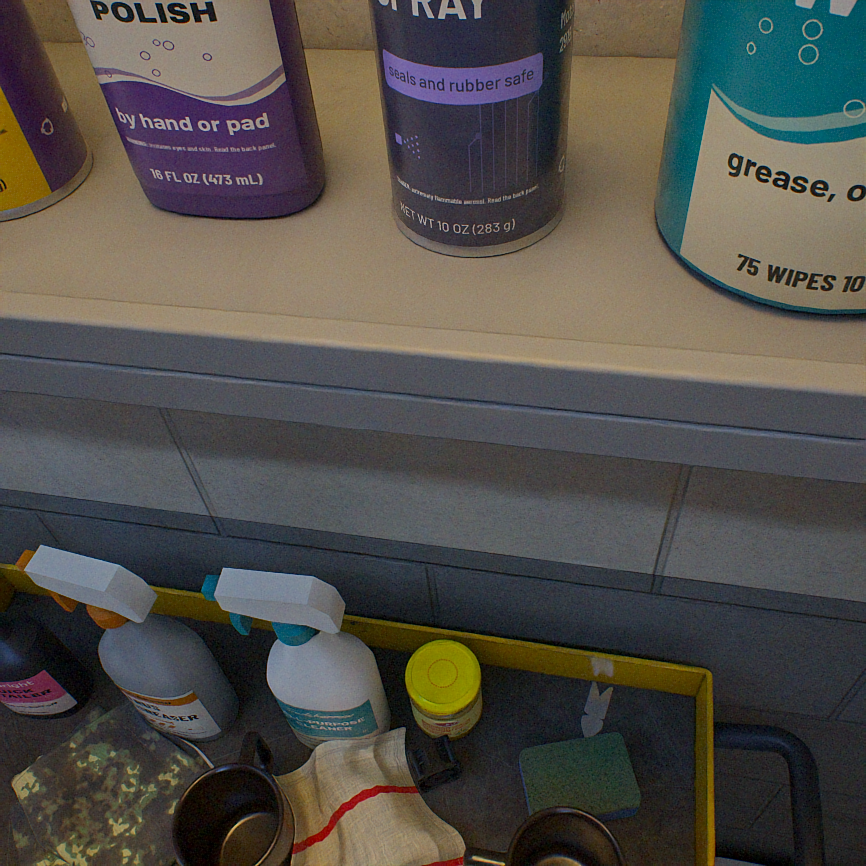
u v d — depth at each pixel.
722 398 0.233
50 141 0.328
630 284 0.284
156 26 0.267
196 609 0.873
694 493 0.622
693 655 0.813
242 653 0.861
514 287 0.287
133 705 0.820
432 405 0.259
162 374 0.274
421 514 0.717
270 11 0.267
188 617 0.892
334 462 0.682
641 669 0.780
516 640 0.795
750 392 0.229
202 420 0.673
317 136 0.316
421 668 0.751
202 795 0.687
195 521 0.801
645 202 0.313
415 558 0.774
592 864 0.702
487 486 0.667
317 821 0.748
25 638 0.744
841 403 0.226
